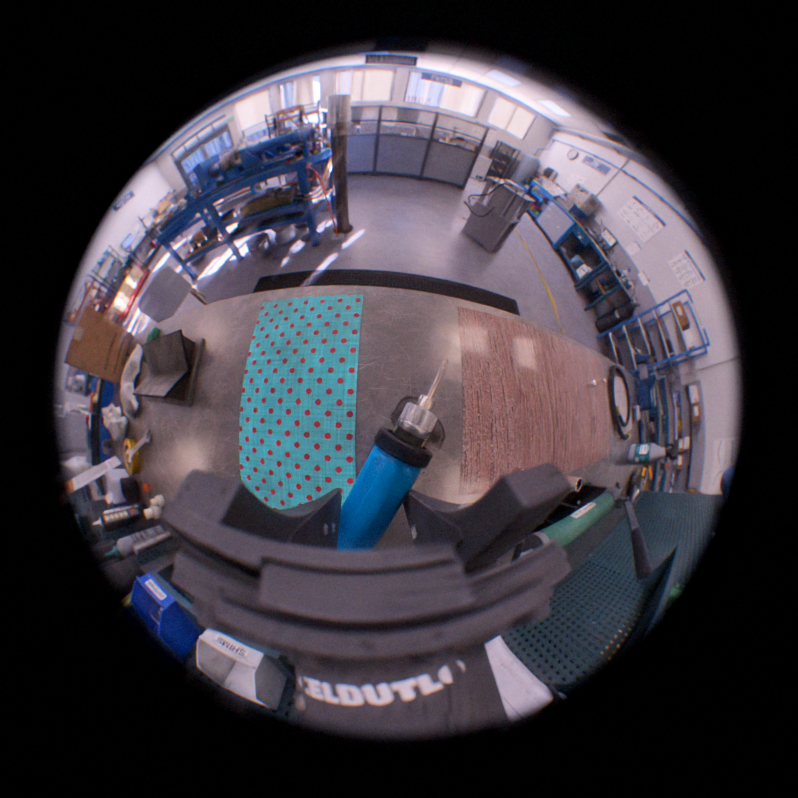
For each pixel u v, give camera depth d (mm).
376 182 1765
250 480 222
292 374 259
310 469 240
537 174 1493
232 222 723
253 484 221
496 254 1613
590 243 1177
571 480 151
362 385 271
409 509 112
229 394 240
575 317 1669
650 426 394
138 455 148
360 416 263
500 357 307
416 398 276
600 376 361
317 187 977
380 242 1422
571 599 129
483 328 313
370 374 275
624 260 834
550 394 312
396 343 288
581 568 219
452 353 296
